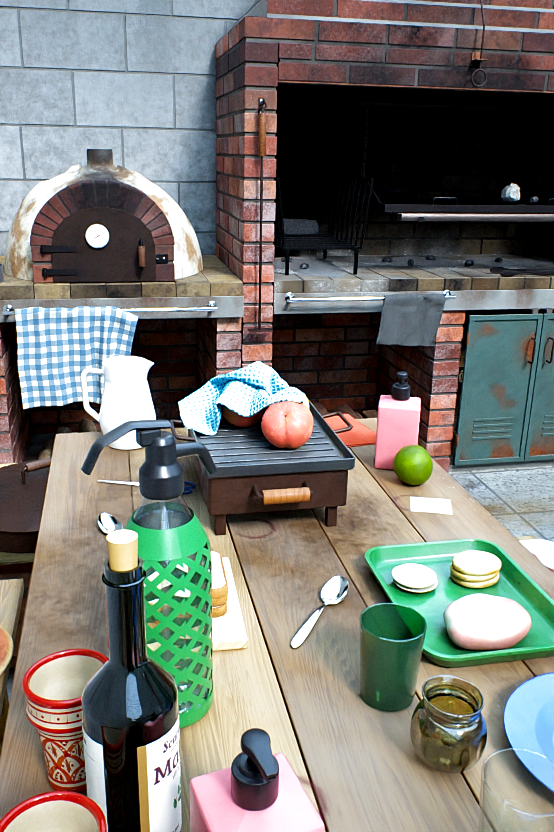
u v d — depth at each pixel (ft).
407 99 11.303
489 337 10.310
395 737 2.608
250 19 8.477
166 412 12.136
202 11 10.575
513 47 9.150
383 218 11.815
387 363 12.111
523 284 10.182
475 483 10.646
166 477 2.388
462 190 11.942
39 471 6.980
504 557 3.638
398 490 4.518
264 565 3.671
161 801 2.004
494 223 12.224
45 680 2.373
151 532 2.409
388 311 9.671
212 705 2.740
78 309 8.770
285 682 2.866
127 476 4.629
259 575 3.584
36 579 3.509
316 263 10.833
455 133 11.615
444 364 10.393
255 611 3.335
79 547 3.797
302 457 4.012
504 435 10.857
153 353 11.784
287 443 4.019
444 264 11.040
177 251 9.428
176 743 2.018
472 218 9.771
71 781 2.317
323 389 12.538
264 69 8.668
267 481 3.855
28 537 6.213
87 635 3.114
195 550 2.450
